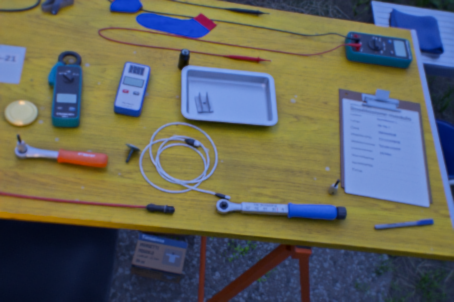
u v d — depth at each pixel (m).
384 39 1.769
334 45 1.767
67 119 1.411
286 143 1.533
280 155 1.509
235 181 1.441
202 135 1.498
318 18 1.819
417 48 1.824
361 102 1.655
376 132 1.605
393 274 2.336
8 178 1.336
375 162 1.548
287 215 1.400
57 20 1.619
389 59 1.733
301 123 1.579
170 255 2.115
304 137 1.555
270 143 1.524
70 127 1.439
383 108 1.652
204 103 1.552
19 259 2.076
